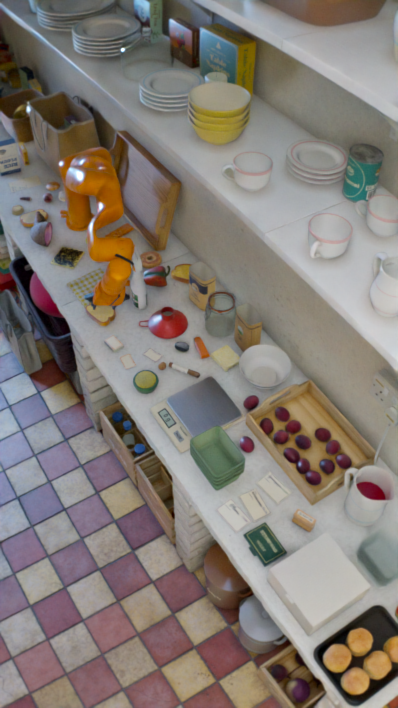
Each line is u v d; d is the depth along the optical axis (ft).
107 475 9.080
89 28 6.183
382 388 5.667
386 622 5.279
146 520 8.645
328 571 5.320
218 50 5.348
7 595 7.874
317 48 3.225
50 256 8.216
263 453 6.403
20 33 10.703
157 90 5.341
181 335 7.378
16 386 10.049
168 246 8.364
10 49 11.622
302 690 6.913
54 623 7.671
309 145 4.833
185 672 7.331
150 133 5.216
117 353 7.192
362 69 3.078
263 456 6.381
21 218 8.619
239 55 5.184
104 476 9.068
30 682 7.165
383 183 4.737
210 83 4.976
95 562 8.241
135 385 6.803
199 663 7.408
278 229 4.376
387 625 5.264
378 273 3.790
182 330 7.378
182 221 8.141
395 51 3.126
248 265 7.136
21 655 7.378
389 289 3.693
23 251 8.418
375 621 5.292
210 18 5.664
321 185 4.728
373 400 6.084
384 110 2.903
